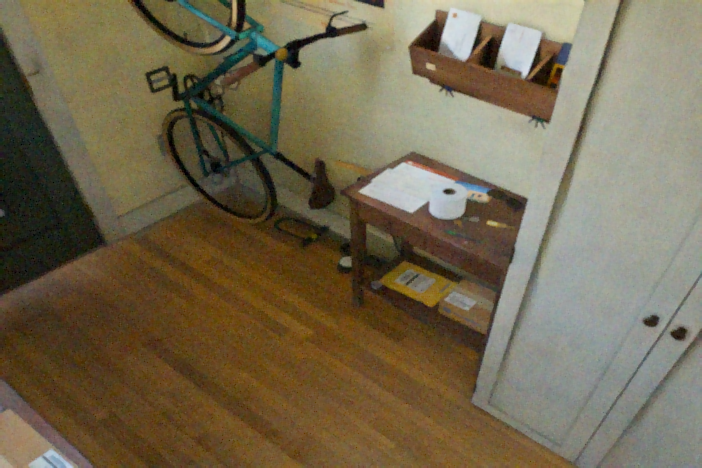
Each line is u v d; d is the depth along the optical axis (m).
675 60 1.167
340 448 2.368
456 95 2.205
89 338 2.772
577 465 2.293
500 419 2.438
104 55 2.630
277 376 2.614
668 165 1.311
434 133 2.392
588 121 1.365
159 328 2.812
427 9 2.051
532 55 1.886
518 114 2.088
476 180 2.376
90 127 2.781
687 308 1.510
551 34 1.832
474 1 1.923
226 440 2.396
